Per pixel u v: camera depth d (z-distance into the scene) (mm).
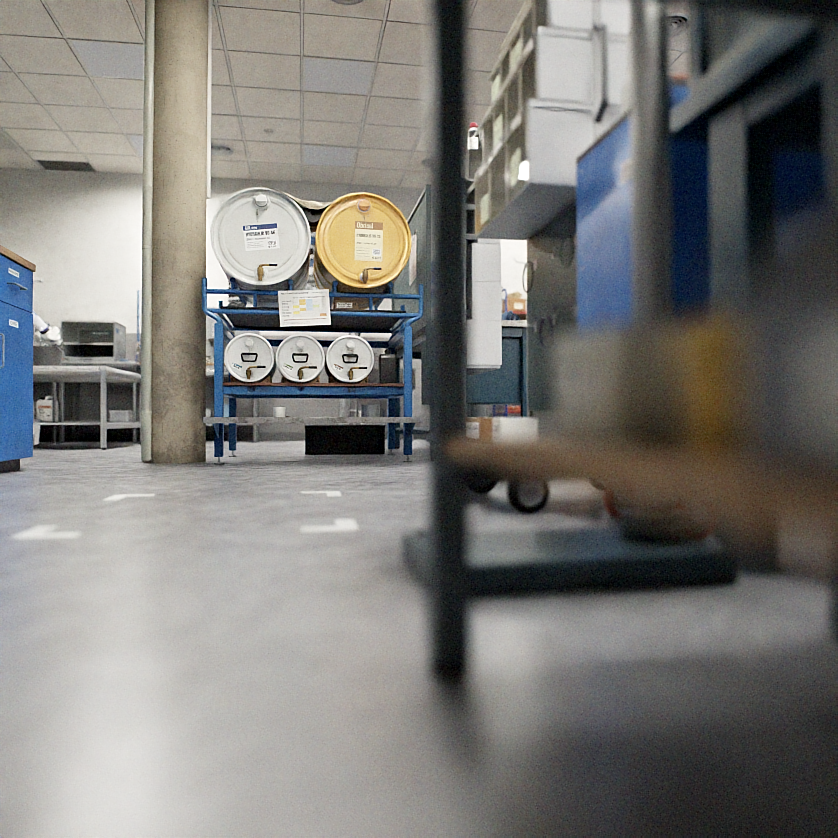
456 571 714
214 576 1171
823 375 229
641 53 1204
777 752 546
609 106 1943
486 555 1081
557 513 1942
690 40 1308
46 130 6787
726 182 1233
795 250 275
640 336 502
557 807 472
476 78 5805
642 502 294
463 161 718
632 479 303
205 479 3030
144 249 4073
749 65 1118
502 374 4426
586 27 1933
